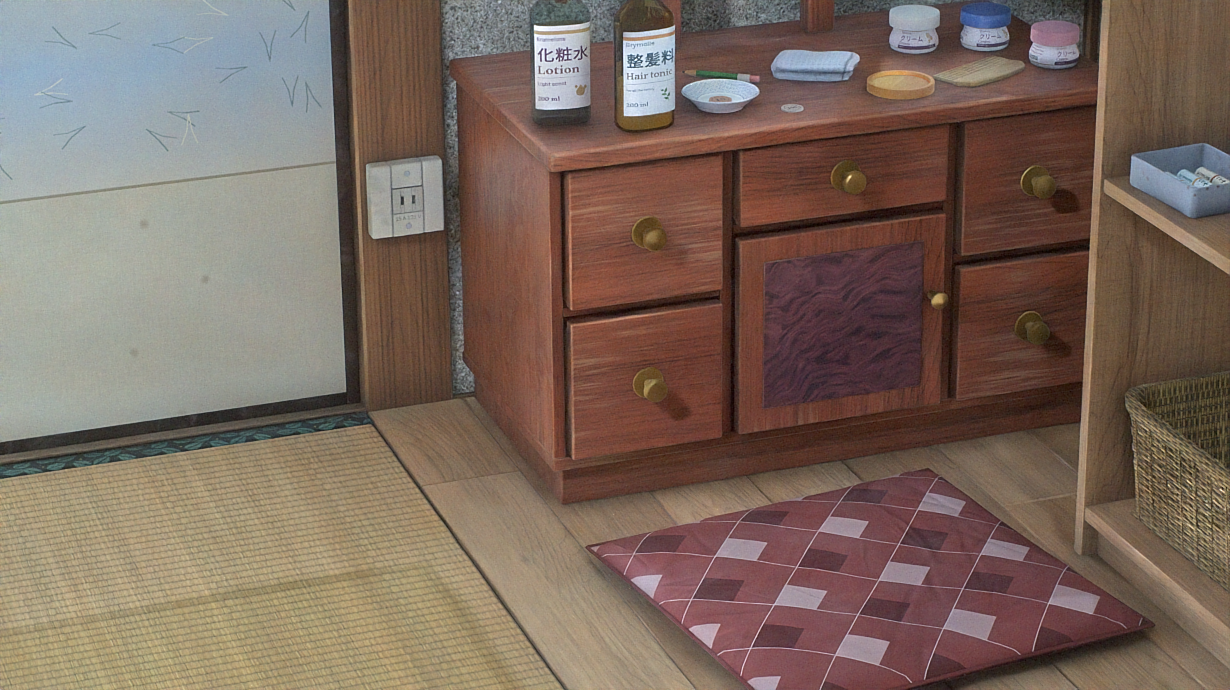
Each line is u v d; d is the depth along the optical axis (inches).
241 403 137.06
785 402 129.72
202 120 131.82
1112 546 123.32
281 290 135.81
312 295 136.39
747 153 125.07
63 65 128.92
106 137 130.64
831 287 128.51
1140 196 116.67
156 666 116.63
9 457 133.74
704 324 127.18
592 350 125.85
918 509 125.25
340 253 136.10
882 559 121.16
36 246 131.30
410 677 115.68
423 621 119.81
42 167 130.16
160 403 135.75
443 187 135.78
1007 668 115.93
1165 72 117.82
